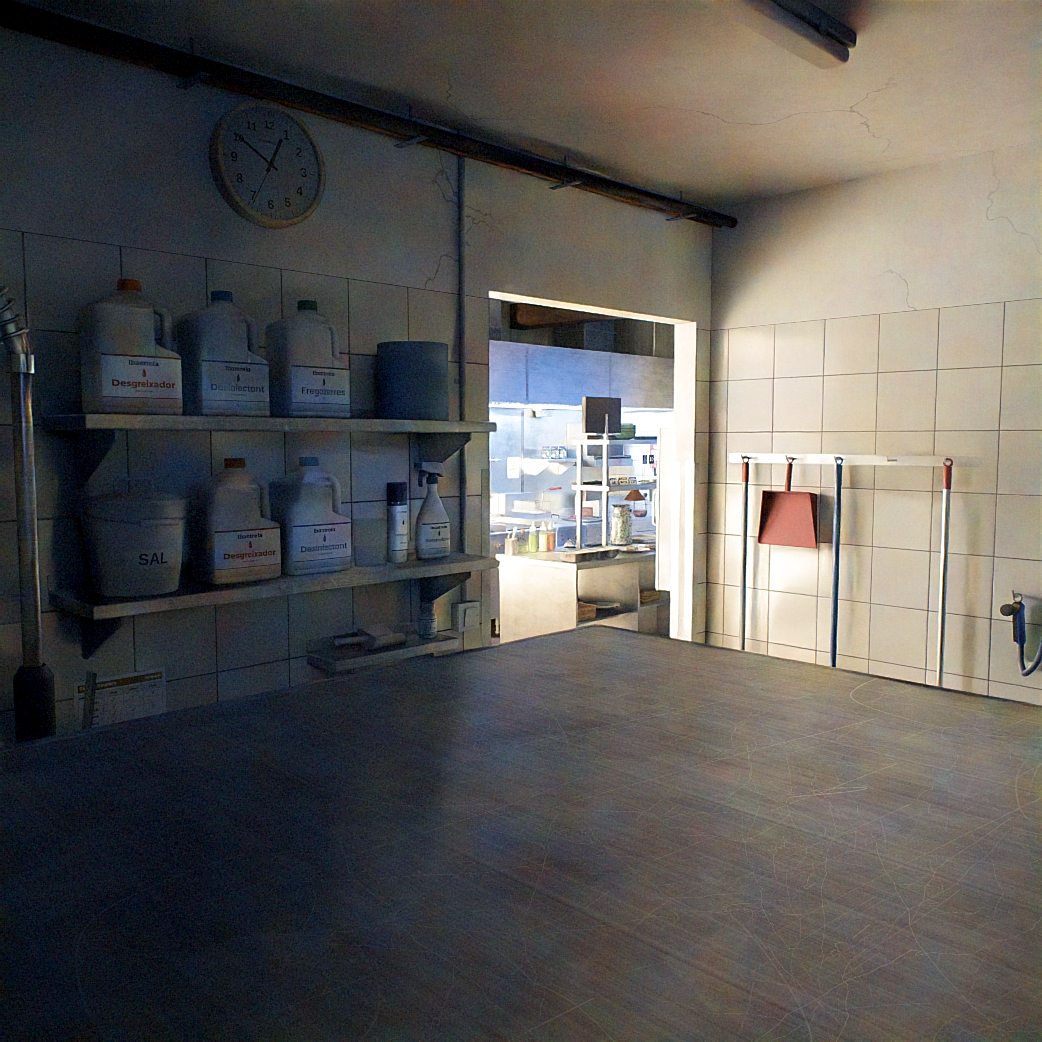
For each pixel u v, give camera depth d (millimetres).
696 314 3661
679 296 3578
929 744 520
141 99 2123
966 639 3097
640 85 2412
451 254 2782
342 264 2520
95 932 321
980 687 3074
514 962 303
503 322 9000
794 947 312
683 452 3739
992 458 3007
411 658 2750
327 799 440
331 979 293
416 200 2680
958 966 301
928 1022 272
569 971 298
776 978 294
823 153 2983
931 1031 268
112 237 2097
